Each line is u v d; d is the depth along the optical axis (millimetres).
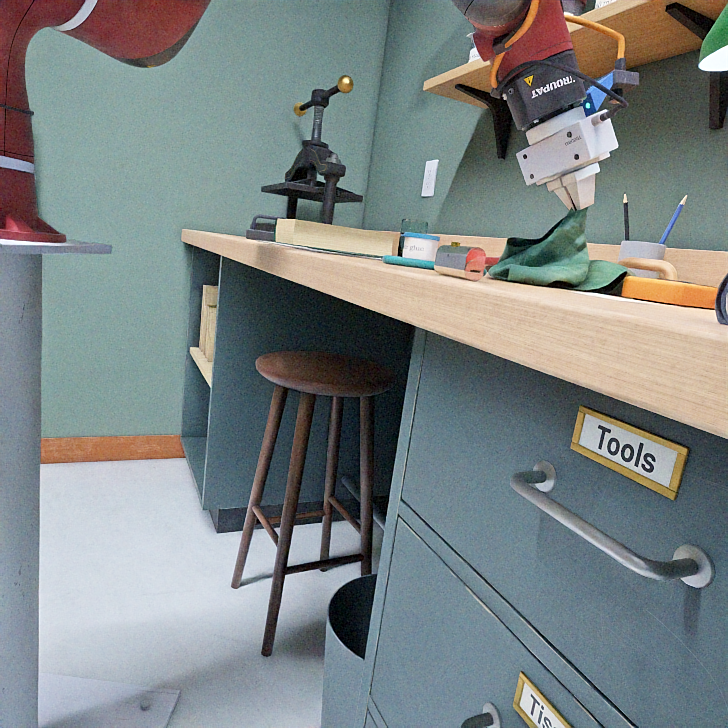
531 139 629
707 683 275
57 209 1812
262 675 1163
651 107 1068
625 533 320
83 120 1782
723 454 271
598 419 339
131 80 1810
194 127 1923
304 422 1165
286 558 1197
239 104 1965
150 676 1121
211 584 1437
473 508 451
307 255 725
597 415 338
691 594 284
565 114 598
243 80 1951
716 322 315
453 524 475
